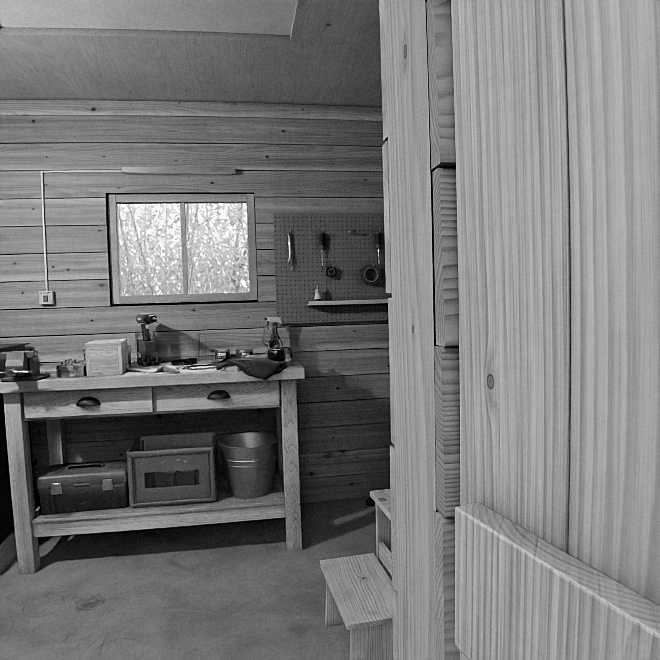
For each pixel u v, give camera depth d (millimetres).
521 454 274
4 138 2646
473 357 312
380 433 3078
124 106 2739
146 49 2192
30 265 2704
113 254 2799
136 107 2750
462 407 325
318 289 2882
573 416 238
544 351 255
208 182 2835
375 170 2986
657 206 193
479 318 304
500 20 271
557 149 239
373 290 2996
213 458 2409
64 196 2715
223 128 2832
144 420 2847
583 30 220
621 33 202
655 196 193
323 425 3017
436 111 362
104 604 2001
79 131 2708
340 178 2955
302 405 2990
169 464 2381
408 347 445
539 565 238
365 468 3074
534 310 260
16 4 1842
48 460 2773
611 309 216
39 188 2691
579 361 234
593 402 227
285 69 2446
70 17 1957
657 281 195
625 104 203
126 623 1875
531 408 265
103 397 2263
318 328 2981
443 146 360
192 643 1758
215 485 2419
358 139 2959
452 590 381
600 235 219
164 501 2384
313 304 2844
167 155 2791
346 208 2971
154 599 2037
